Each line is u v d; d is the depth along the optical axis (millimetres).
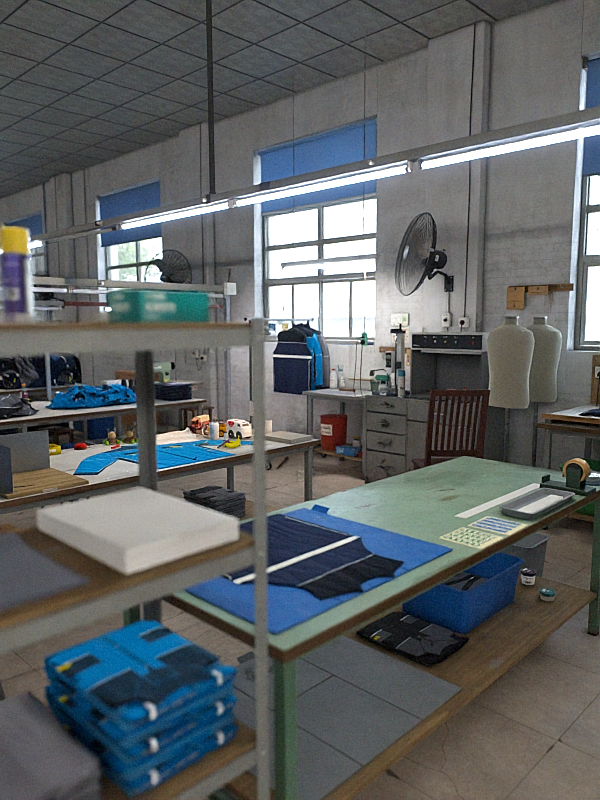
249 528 2286
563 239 5236
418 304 6267
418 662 2412
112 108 7611
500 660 2435
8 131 8504
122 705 1279
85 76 6623
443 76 5724
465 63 5566
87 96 7206
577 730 2363
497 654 2479
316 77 6673
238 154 7892
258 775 1419
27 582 1130
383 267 6520
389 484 2940
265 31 5616
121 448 4107
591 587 3062
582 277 5304
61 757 1204
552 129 2415
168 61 6252
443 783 2094
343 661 2424
